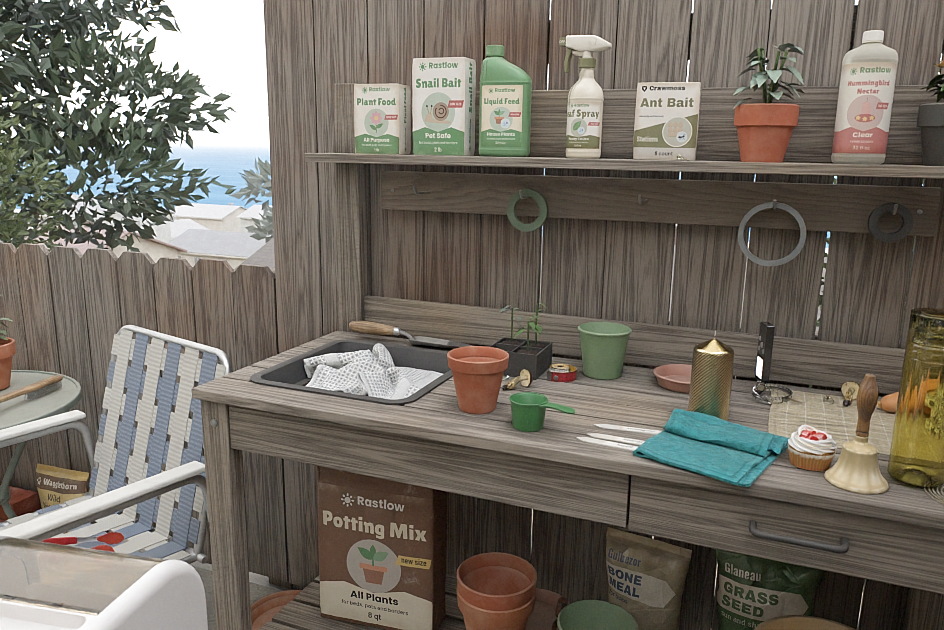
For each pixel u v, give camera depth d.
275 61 1.906
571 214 1.632
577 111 1.468
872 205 1.409
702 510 1.117
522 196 1.584
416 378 1.621
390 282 1.909
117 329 2.307
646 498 1.147
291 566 2.232
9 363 2.146
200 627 0.855
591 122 1.468
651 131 1.448
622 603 1.612
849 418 1.323
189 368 1.781
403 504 1.622
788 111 1.323
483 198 1.701
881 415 1.341
